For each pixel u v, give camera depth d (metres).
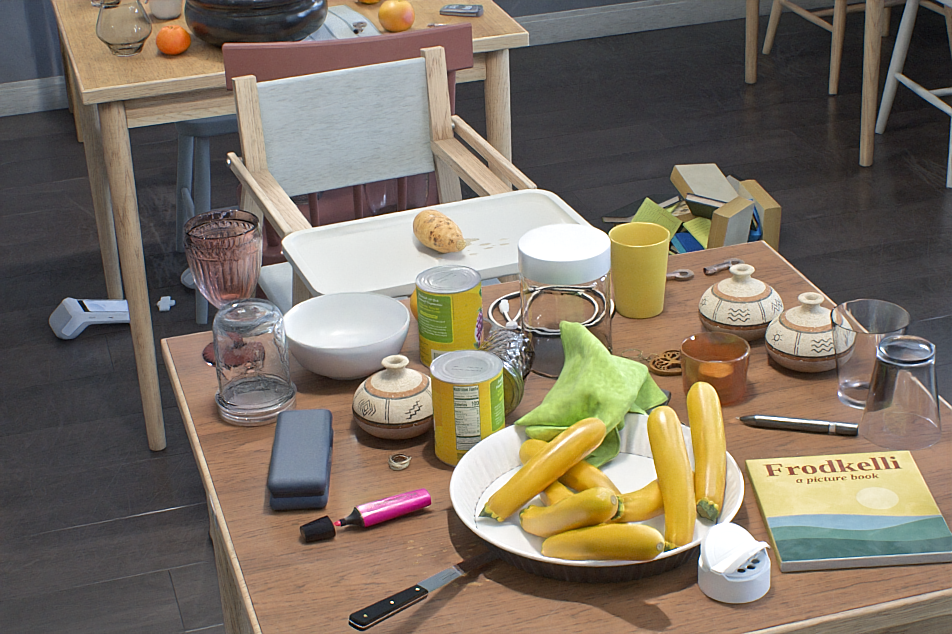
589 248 2.031
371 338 2.158
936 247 4.140
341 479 1.900
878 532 1.745
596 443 1.826
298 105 2.767
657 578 1.713
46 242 4.394
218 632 2.924
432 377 1.889
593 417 1.898
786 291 2.260
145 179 4.742
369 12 3.430
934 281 3.980
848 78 5.214
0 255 4.335
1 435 3.541
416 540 1.790
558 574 1.707
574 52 5.541
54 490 3.345
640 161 4.702
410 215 2.536
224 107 3.216
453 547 1.775
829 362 2.038
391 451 1.948
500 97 3.344
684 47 5.539
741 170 4.615
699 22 5.745
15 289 4.155
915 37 5.526
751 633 1.631
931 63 5.301
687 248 4.081
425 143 2.868
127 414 3.596
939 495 1.821
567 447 1.812
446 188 2.908
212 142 4.970
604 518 1.675
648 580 1.710
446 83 2.831
